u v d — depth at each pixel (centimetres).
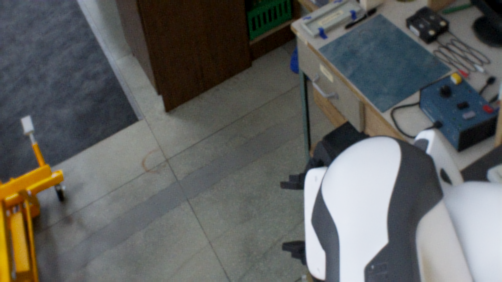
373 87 184.1
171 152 304.0
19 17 417.9
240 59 335.2
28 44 392.8
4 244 211.7
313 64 206.2
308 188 67.3
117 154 309.3
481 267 45.6
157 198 284.1
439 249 41.1
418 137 60.5
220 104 323.4
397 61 190.6
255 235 260.3
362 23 207.6
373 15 209.7
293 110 311.0
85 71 363.2
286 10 345.6
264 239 258.2
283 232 259.1
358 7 211.5
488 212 46.5
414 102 177.2
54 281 261.1
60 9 417.3
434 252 40.8
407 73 186.0
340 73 191.4
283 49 347.9
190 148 303.8
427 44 193.9
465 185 50.5
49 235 279.3
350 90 188.2
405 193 39.4
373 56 194.2
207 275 250.3
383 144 43.1
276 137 299.4
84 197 292.2
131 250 265.6
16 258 261.0
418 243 38.1
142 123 322.8
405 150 42.3
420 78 183.5
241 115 314.7
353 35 203.5
